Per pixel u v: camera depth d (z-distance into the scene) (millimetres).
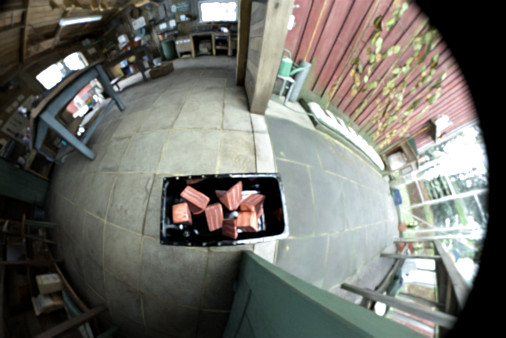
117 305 373
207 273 469
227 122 726
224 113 760
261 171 602
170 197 479
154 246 518
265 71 386
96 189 651
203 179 453
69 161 888
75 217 592
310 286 88
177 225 524
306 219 499
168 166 646
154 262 492
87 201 627
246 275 338
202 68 1239
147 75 1498
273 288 153
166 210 434
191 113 780
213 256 494
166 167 645
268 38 166
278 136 669
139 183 629
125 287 434
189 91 920
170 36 1105
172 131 732
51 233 539
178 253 505
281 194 408
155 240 529
